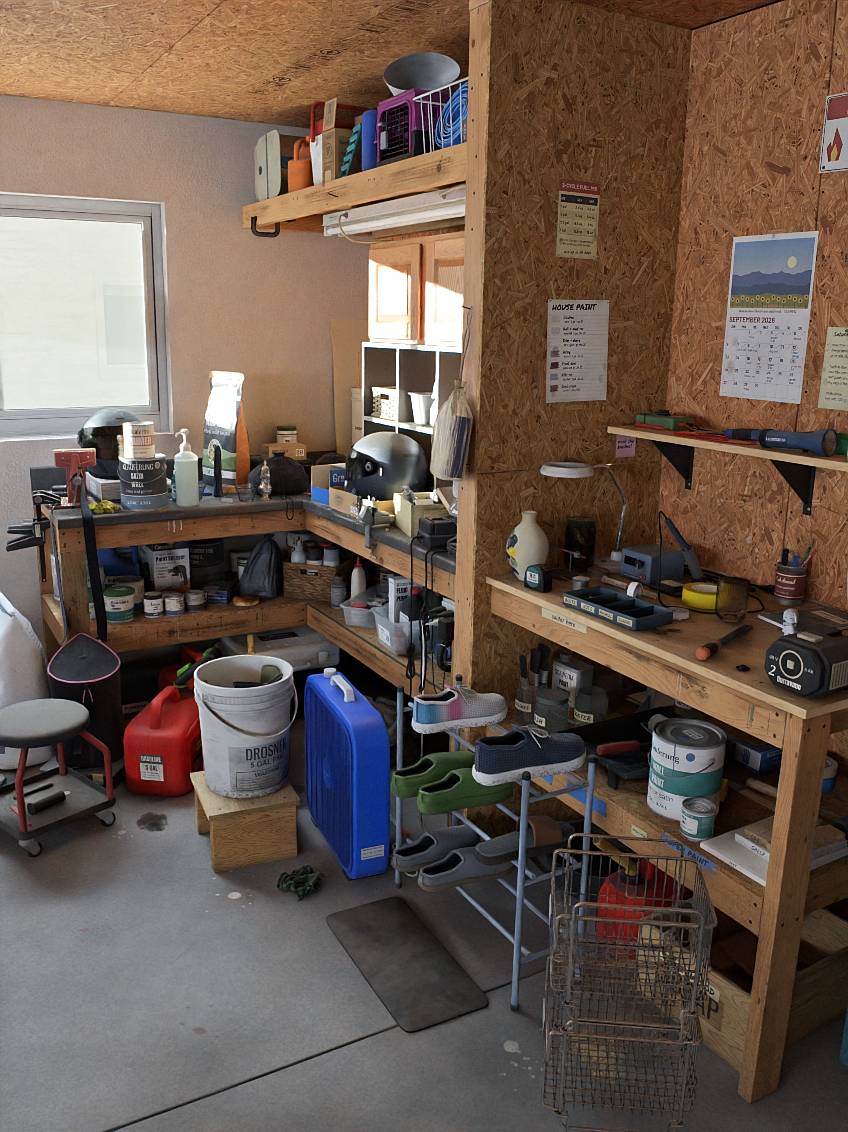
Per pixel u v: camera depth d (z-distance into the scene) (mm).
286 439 4262
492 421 2590
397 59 2816
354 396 4308
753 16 2449
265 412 4311
